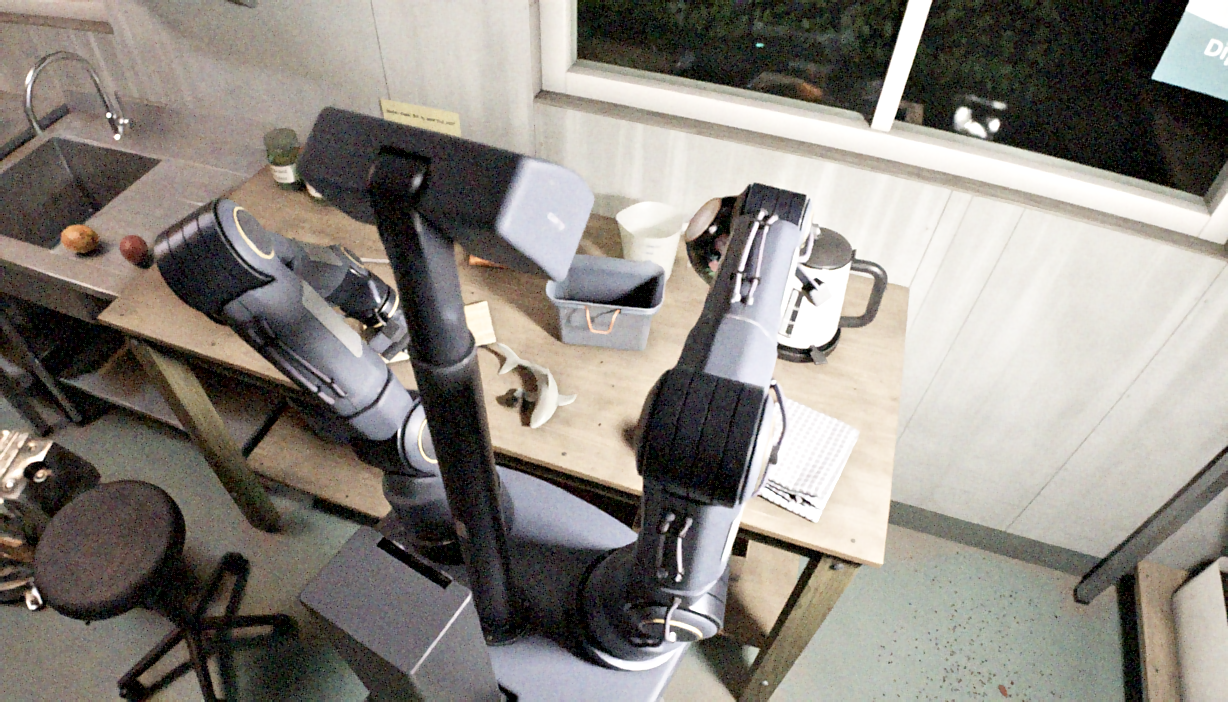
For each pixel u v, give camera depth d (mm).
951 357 1638
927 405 1770
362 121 447
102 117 1988
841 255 1254
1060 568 2049
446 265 491
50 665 1787
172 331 1396
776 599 1748
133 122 1883
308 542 2074
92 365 2239
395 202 434
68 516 1484
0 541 1738
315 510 2145
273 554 2045
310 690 1795
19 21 1839
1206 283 1288
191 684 1786
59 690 1746
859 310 1482
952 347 1617
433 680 652
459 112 1605
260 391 2189
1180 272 1294
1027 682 1839
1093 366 1518
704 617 763
